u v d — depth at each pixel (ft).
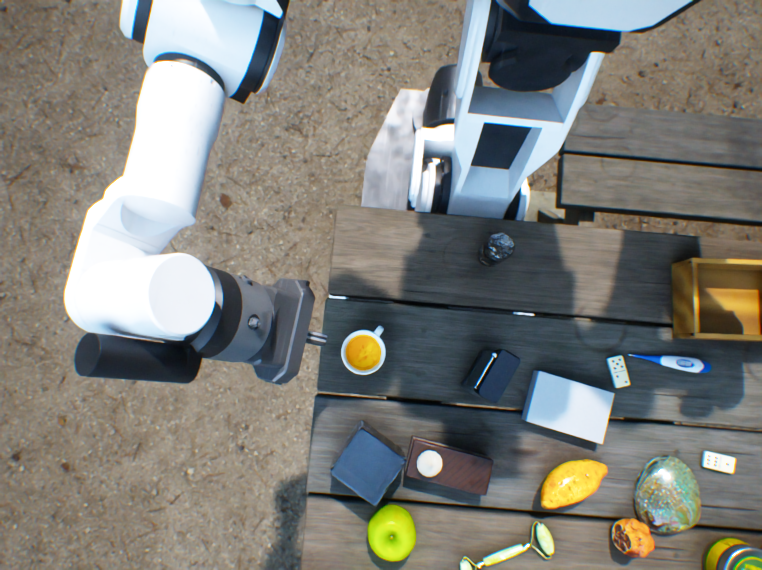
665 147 3.685
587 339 2.504
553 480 2.304
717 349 2.512
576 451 2.446
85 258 1.335
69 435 4.787
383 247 2.532
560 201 3.643
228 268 4.979
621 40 5.316
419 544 2.387
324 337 2.016
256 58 1.428
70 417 4.804
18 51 5.172
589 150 3.671
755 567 2.256
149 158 1.321
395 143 4.568
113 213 1.352
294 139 5.133
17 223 4.987
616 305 2.525
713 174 3.671
